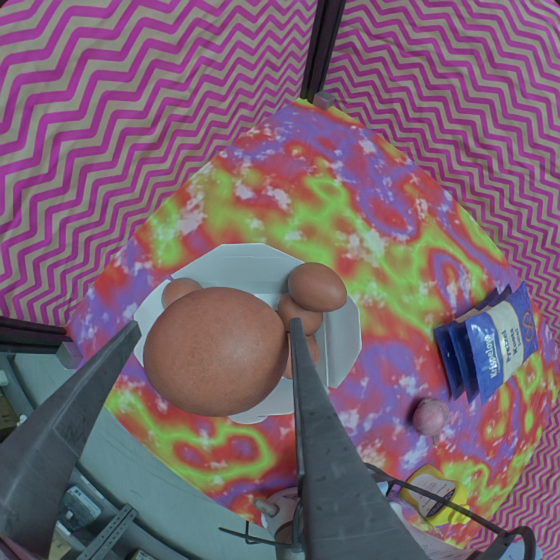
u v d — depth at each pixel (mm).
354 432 403
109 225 367
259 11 226
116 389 384
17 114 100
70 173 229
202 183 475
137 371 396
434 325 454
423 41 249
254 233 461
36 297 285
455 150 416
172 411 388
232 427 391
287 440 393
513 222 417
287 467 382
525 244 422
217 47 253
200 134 399
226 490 363
